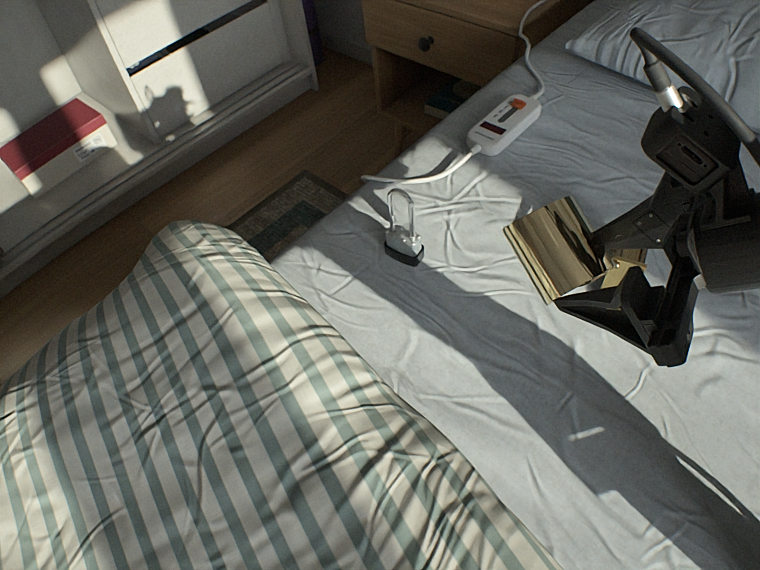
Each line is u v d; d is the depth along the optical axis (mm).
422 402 486
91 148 1567
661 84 262
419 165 698
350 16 1848
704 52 635
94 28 1329
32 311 1346
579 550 393
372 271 591
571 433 453
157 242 564
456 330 530
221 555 361
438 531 339
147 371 441
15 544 373
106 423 420
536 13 983
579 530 403
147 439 414
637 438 443
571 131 706
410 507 355
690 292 296
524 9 998
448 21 1059
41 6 1576
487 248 594
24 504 389
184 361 441
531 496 424
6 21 1563
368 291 573
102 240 1486
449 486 356
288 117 1770
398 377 504
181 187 1596
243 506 377
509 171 670
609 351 498
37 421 424
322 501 371
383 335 536
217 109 1688
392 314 551
